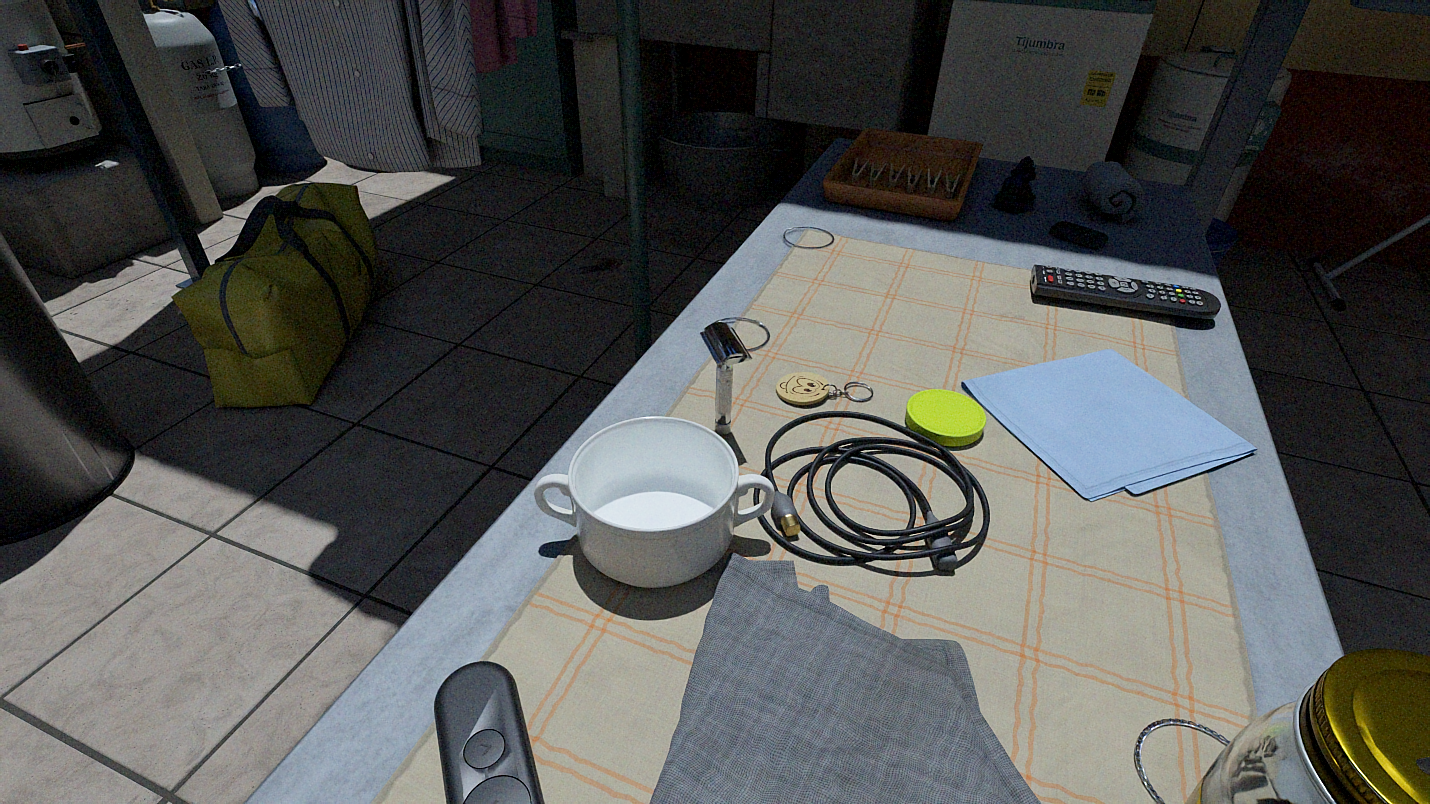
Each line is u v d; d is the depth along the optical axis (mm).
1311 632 439
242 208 2918
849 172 1045
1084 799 357
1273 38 1047
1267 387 2054
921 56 2620
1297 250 2788
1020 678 409
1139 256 857
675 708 389
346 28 1092
